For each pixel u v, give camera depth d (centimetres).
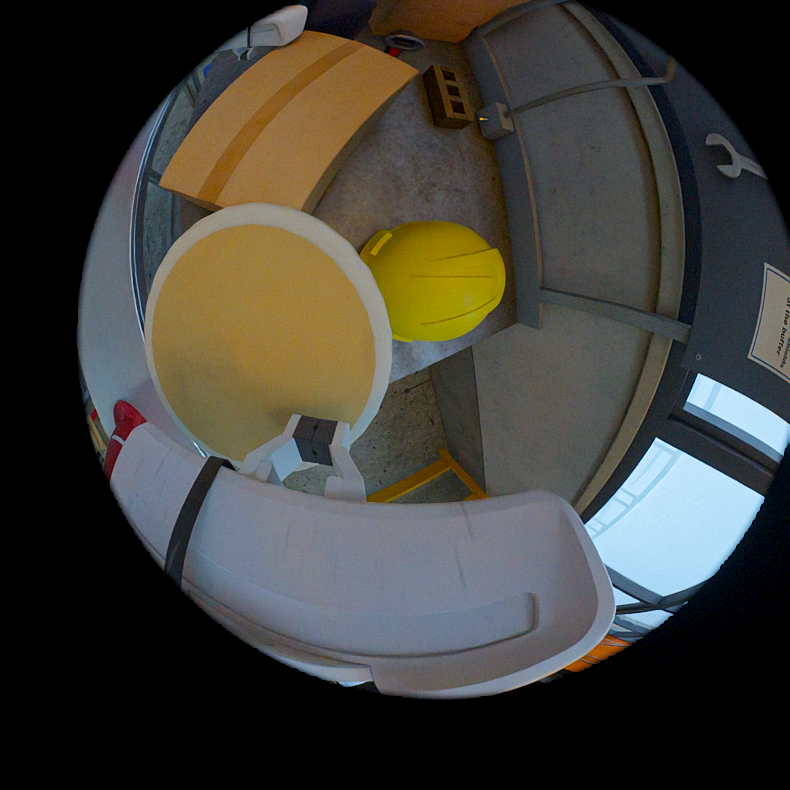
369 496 153.2
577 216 39.3
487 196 45.4
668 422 30.8
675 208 18.3
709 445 19.0
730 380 13.2
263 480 5.3
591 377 51.0
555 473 74.9
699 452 21.5
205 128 6.3
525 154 37.8
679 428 27.8
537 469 85.6
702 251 14.9
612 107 17.6
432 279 27.1
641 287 32.7
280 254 7.9
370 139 29.4
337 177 29.5
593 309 39.3
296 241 8.2
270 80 7.8
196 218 17.8
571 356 55.3
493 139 40.2
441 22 13.3
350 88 14.2
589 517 58.6
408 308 28.6
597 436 52.9
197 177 9.2
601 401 49.6
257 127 11.0
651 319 28.3
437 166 37.5
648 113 11.4
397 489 158.7
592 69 13.2
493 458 122.0
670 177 16.1
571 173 35.1
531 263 50.0
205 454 24.1
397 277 27.6
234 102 6.8
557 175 38.1
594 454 55.0
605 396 48.1
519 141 36.0
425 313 28.8
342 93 14.1
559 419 66.1
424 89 28.8
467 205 43.7
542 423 74.4
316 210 29.8
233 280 7.0
